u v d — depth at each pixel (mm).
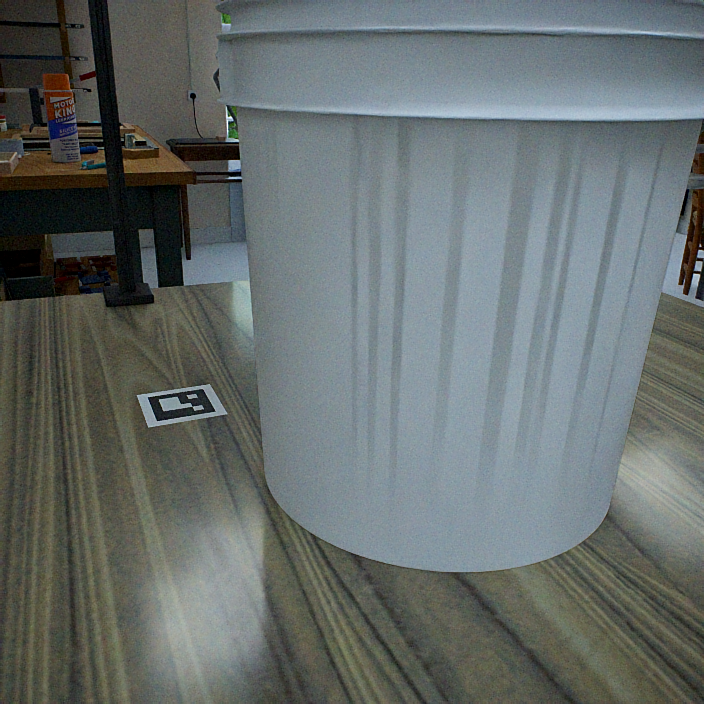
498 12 304
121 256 897
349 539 444
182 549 448
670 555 452
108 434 586
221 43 447
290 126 364
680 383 706
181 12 4466
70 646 372
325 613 398
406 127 330
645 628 392
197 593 411
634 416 636
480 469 401
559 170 334
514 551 431
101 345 773
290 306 410
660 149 355
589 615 400
